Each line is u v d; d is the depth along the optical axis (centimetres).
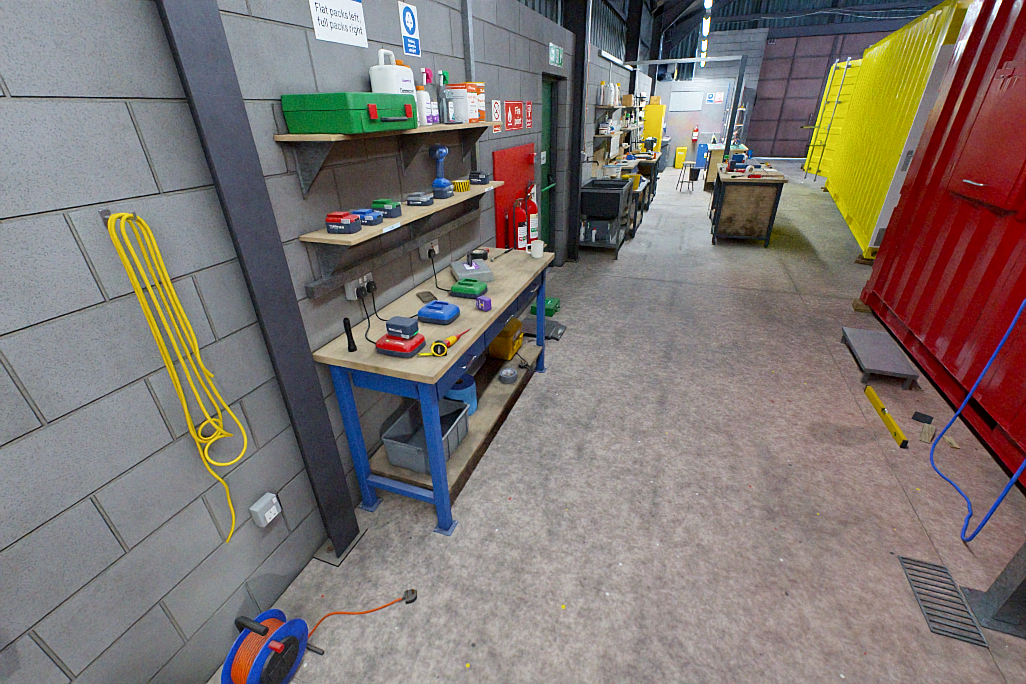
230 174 124.6
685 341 373.9
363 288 193.8
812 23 1413.1
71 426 108.5
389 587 185.5
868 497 222.5
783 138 1577.2
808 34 1416.8
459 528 211.0
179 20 107.1
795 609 174.0
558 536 206.0
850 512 214.6
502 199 340.0
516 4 316.6
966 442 256.7
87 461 112.7
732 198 601.5
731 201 603.5
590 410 291.3
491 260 283.9
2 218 92.3
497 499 226.3
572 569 191.1
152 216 118.5
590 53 538.2
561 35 422.8
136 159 113.2
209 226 133.2
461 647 164.2
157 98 115.6
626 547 200.1
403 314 212.9
